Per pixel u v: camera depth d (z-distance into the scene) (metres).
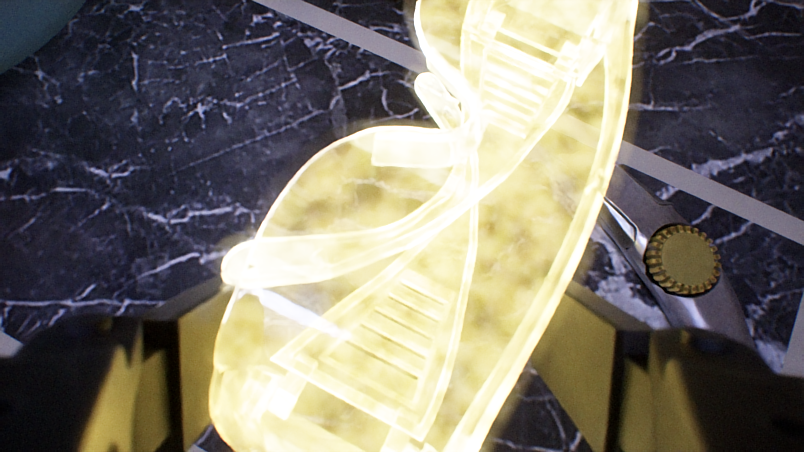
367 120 0.251
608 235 0.236
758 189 0.243
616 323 0.063
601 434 0.064
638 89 0.257
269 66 0.259
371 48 0.262
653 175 0.244
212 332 0.071
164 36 0.264
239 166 0.244
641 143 0.249
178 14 0.267
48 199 0.238
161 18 0.267
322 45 0.263
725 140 0.250
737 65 0.262
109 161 0.244
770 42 0.266
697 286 0.207
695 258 0.209
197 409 0.066
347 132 0.249
